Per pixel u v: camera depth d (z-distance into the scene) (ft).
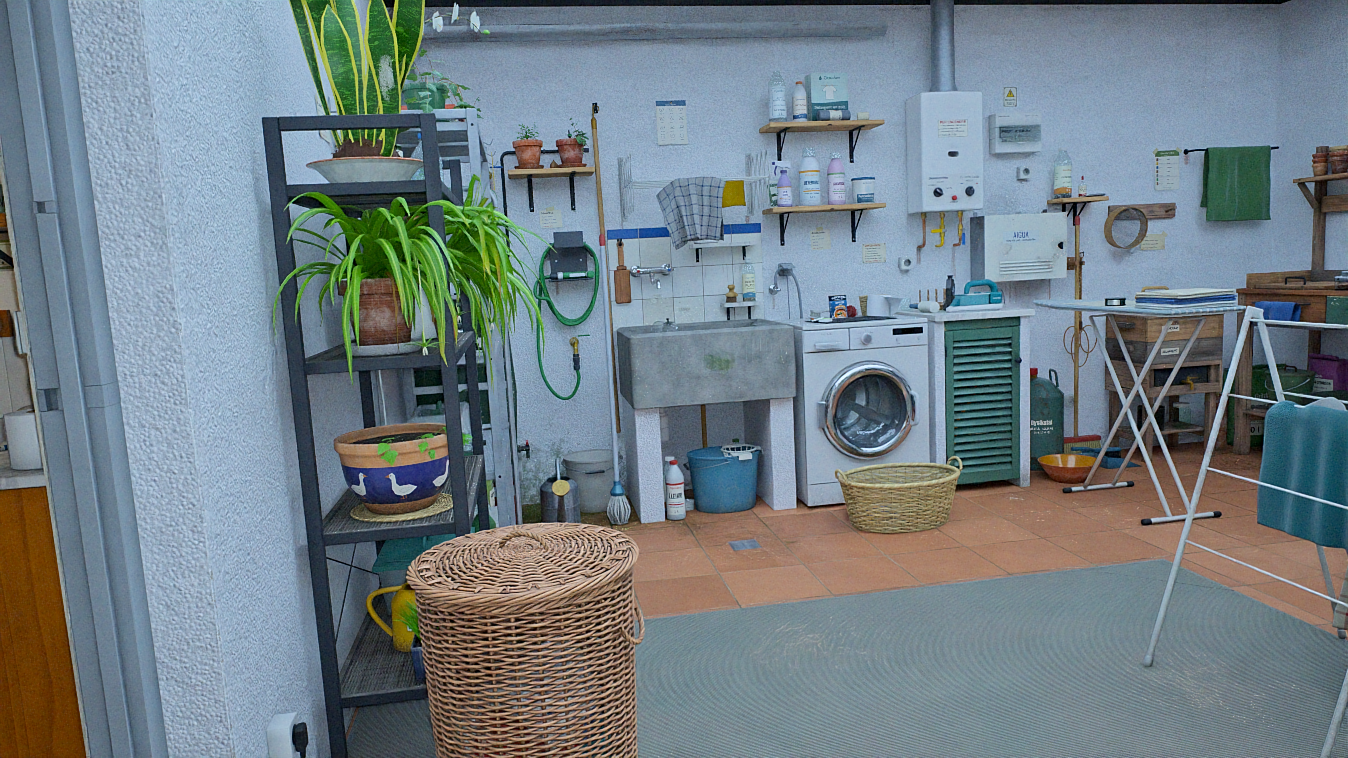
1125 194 15.907
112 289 4.525
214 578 4.813
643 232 14.516
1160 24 15.633
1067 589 9.873
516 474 12.406
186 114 4.910
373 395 9.125
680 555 11.764
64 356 4.314
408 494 6.739
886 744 6.941
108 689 4.534
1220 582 9.875
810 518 13.132
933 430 13.950
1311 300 13.907
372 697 6.657
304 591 6.613
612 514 13.199
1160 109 15.829
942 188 14.626
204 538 4.752
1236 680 7.647
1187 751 6.626
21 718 5.013
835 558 11.334
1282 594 9.454
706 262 14.751
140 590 4.646
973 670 8.088
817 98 14.354
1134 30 15.570
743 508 13.692
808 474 13.525
